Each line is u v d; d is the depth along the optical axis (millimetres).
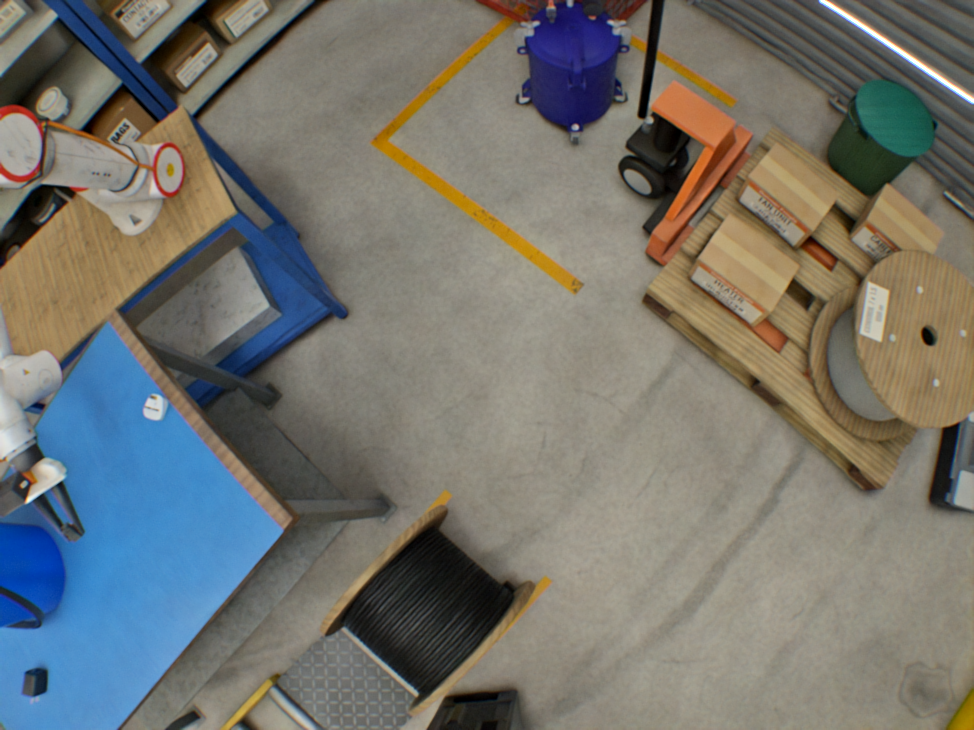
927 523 1646
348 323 2043
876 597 1618
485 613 1418
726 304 1749
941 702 1502
